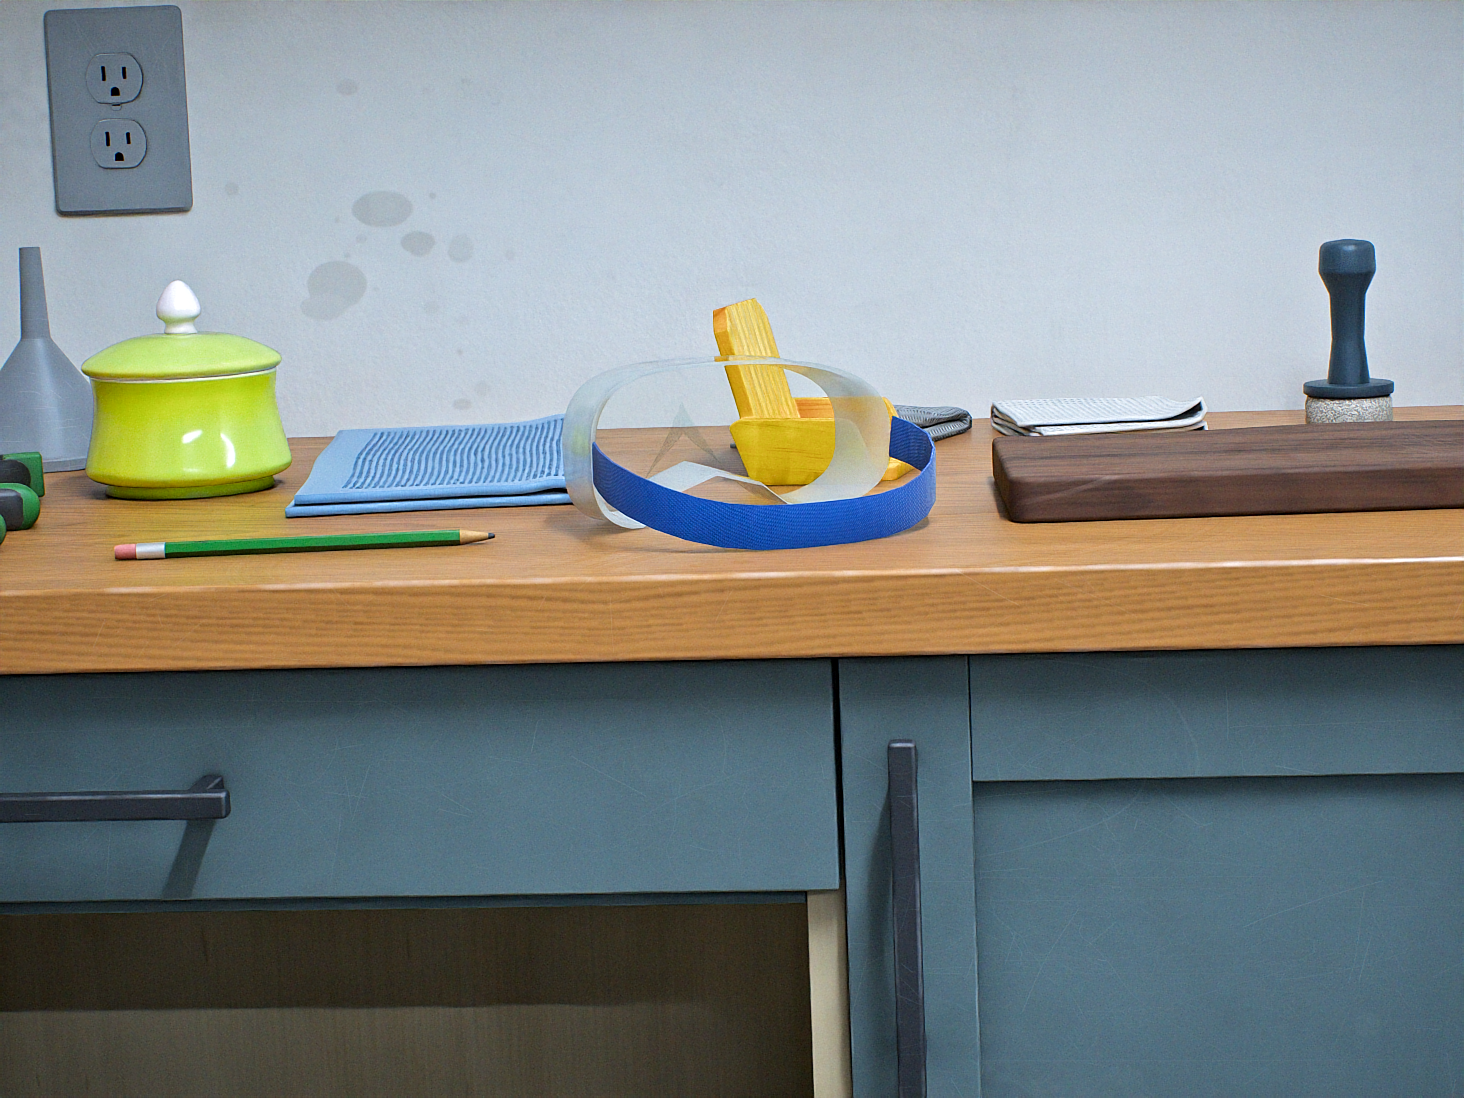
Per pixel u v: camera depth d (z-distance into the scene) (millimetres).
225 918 2097
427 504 1702
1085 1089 1513
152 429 1775
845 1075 1535
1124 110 1995
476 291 2046
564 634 1474
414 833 1516
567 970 2082
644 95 2019
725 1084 2084
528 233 2038
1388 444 1643
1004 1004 1511
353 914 2089
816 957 1528
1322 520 1552
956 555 1489
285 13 2032
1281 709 1473
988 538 1536
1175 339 2012
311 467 1906
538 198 2034
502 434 1946
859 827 1497
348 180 2043
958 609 1456
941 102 2004
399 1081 2103
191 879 1528
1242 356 2010
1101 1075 1512
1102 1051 1510
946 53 2000
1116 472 1578
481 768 1509
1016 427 1917
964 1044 1507
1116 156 2000
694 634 1469
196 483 1777
